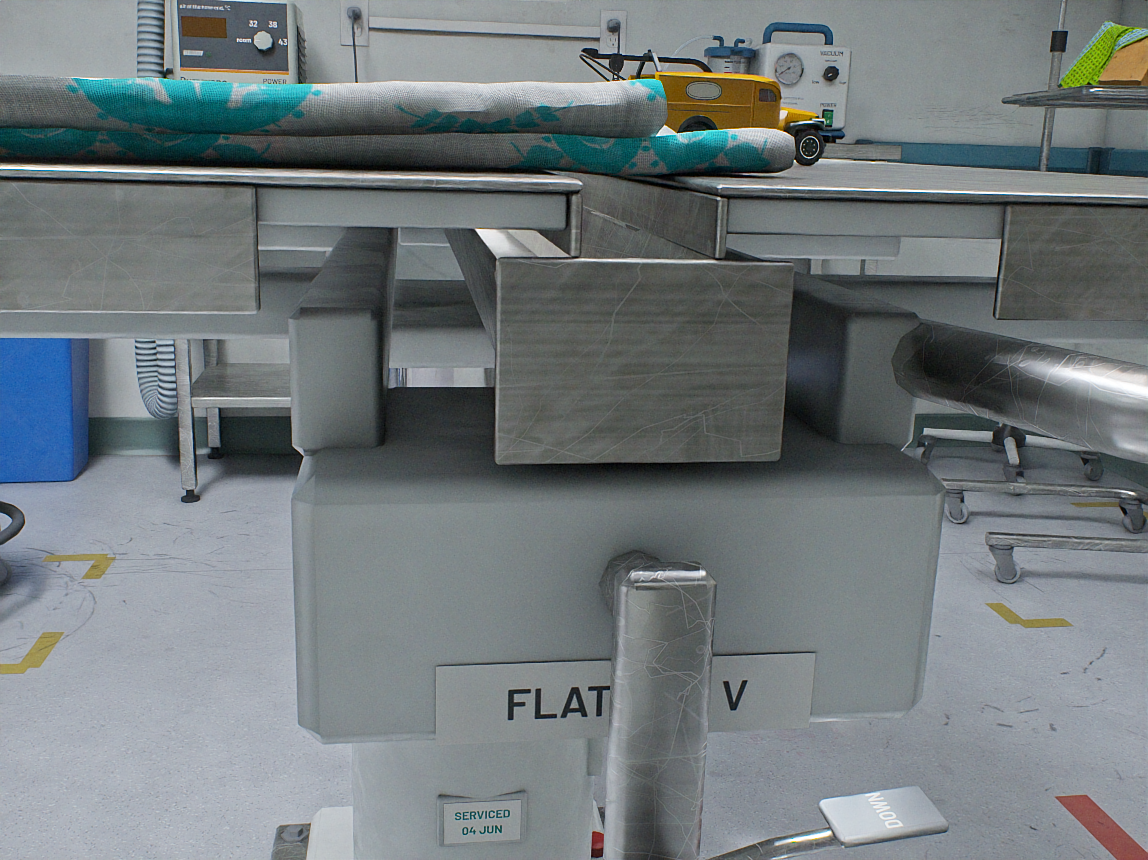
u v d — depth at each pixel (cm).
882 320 31.5
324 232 65.8
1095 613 217.7
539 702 29.4
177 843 139.0
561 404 27.3
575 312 26.8
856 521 29.4
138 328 36.6
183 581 219.4
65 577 219.6
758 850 111.5
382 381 30.1
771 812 149.4
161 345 265.9
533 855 91.4
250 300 25.9
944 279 41.2
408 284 97.2
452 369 84.5
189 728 165.8
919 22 306.6
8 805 145.7
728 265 27.1
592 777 97.7
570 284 26.7
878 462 30.3
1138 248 28.7
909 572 30.0
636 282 26.9
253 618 203.8
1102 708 180.3
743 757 162.6
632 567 25.2
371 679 28.6
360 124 28.3
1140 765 163.7
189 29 249.6
